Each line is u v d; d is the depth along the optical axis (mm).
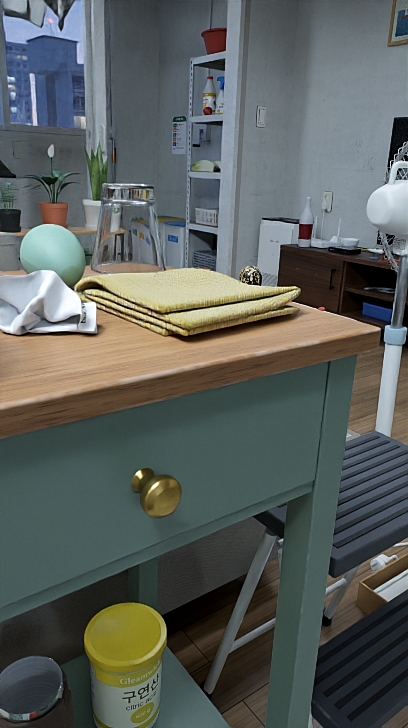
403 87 3046
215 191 4502
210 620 1138
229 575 1091
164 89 4840
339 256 3059
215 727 735
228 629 863
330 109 3460
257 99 3553
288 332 439
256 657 1057
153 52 4786
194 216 4788
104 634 707
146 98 4866
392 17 3016
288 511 530
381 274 3263
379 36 3113
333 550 658
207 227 4088
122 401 330
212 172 3942
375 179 3282
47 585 351
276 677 591
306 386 446
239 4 3300
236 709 954
